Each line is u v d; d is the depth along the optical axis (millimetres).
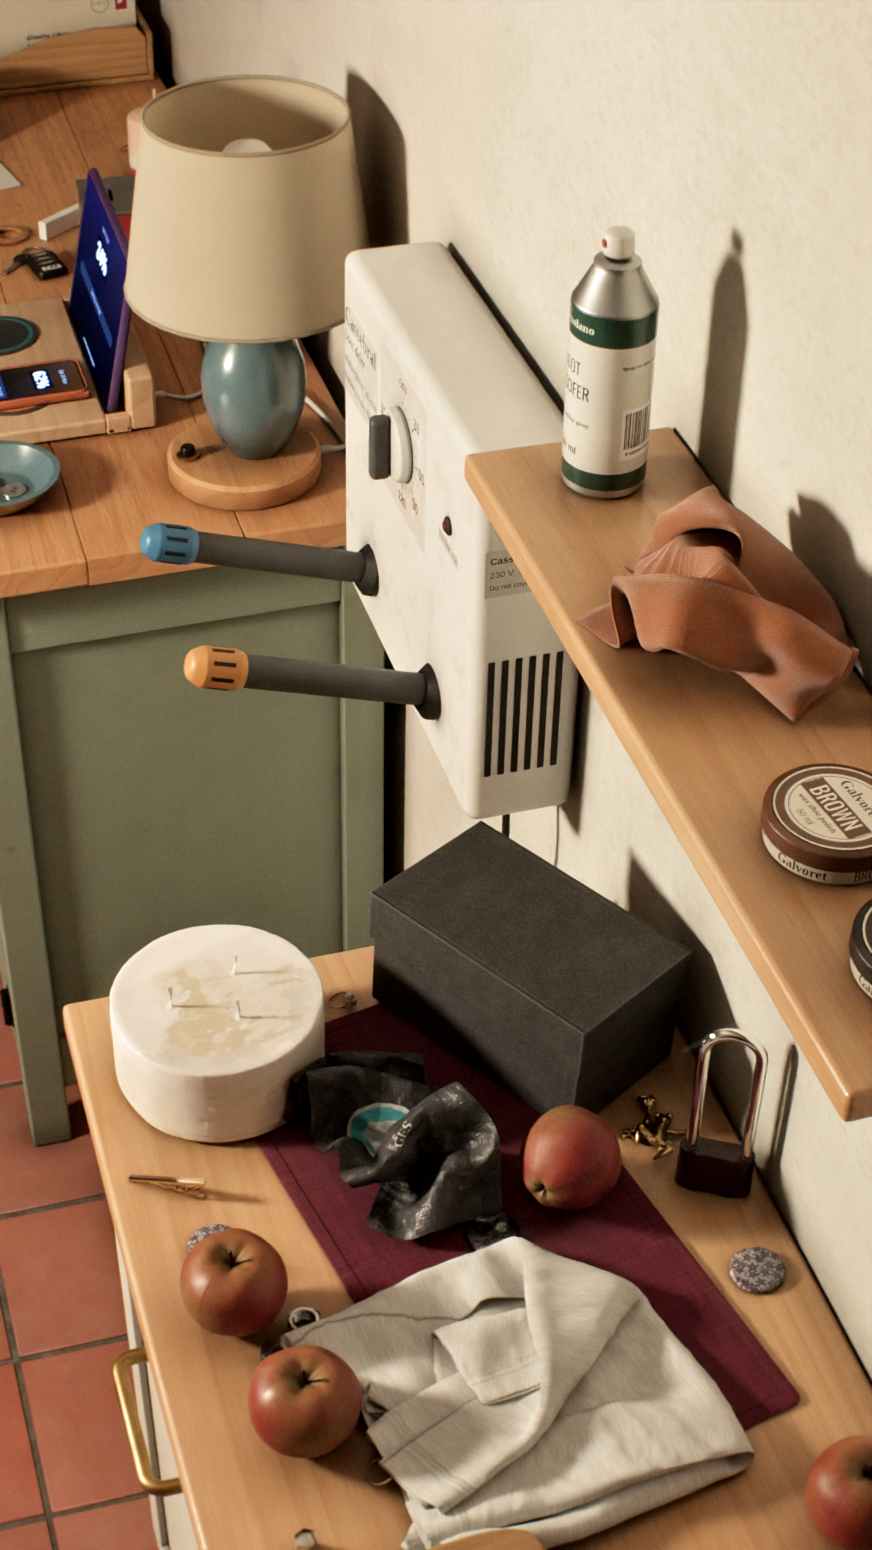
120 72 3004
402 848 2462
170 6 2988
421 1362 1389
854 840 1100
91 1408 2278
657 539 1271
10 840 2276
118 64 2996
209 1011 1546
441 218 1900
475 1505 1296
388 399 1795
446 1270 1447
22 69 2958
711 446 1405
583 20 1488
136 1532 2163
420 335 1741
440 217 1903
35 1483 2203
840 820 1112
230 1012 1545
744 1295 1450
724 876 1111
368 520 1936
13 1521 2169
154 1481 1424
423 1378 1379
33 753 2233
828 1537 1274
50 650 2165
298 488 2160
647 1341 1410
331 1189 1512
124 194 2512
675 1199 1514
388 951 1613
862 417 1191
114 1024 1535
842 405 1212
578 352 1330
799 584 1247
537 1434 1326
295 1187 1512
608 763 1715
